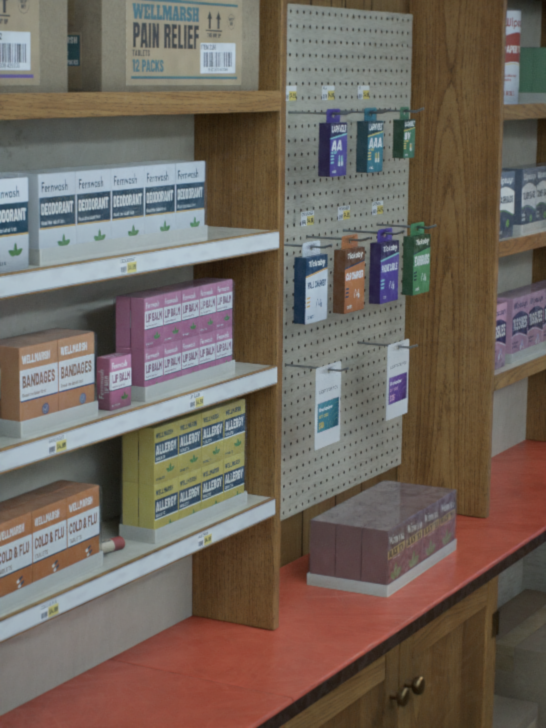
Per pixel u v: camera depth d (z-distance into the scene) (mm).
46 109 2123
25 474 2427
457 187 3462
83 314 2518
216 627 2830
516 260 4129
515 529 3462
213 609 2864
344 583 3036
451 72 3432
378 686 2854
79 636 2589
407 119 3218
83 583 2297
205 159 2744
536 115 3581
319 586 3061
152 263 2375
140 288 2649
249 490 2795
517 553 3340
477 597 3223
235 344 2767
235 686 2565
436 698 3097
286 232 3039
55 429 2236
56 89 2168
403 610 2932
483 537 3400
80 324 2513
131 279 2624
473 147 3433
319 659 2683
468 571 3167
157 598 2782
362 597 3002
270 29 2653
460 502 3563
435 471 3580
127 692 2528
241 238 2592
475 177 3440
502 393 4130
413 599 2994
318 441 3033
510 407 4190
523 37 4031
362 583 3020
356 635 2799
